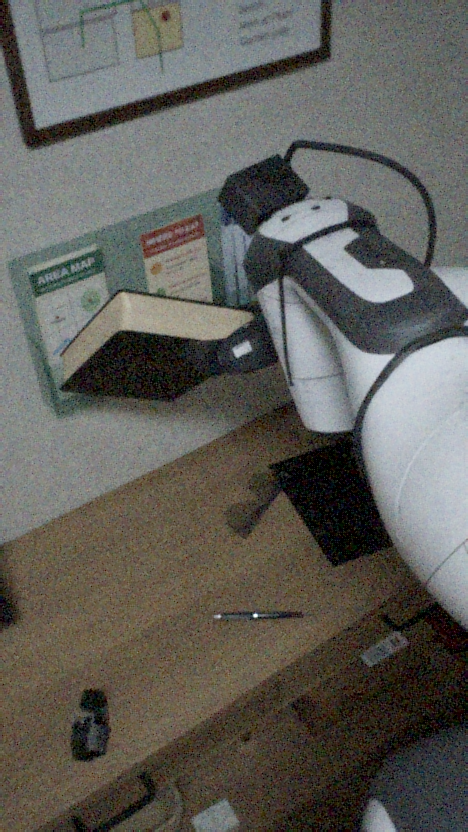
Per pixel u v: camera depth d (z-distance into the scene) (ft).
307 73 3.764
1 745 3.439
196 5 3.244
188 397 4.469
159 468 4.609
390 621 4.111
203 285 3.946
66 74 3.097
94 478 4.392
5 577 4.090
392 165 2.236
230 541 4.197
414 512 1.188
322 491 4.422
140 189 3.590
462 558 1.064
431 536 1.137
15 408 3.843
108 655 3.735
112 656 3.730
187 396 4.460
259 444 4.718
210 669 3.660
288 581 3.996
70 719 3.512
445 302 1.380
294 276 1.735
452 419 1.212
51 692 3.610
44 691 3.615
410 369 1.335
